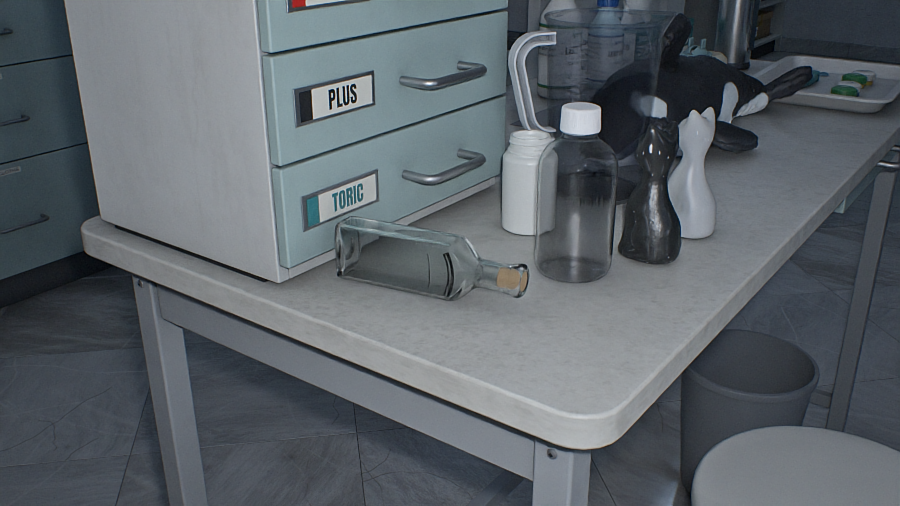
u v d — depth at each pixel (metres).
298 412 1.858
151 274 0.729
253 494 1.606
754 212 0.818
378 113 0.691
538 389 0.529
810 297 2.375
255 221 0.653
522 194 0.747
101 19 0.690
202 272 0.691
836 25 5.739
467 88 0.783
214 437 1.773
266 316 0.650
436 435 0.639
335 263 0.708
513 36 3.250
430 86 0.691
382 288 0.663
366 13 0.653
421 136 0.744
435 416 0.633
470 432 0.617
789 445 0.995
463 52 0.765
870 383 1.961
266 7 0.575
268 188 0.632
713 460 0.968
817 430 1.020
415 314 0.623
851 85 1.244
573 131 0.636
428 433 0.644
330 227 0.676
